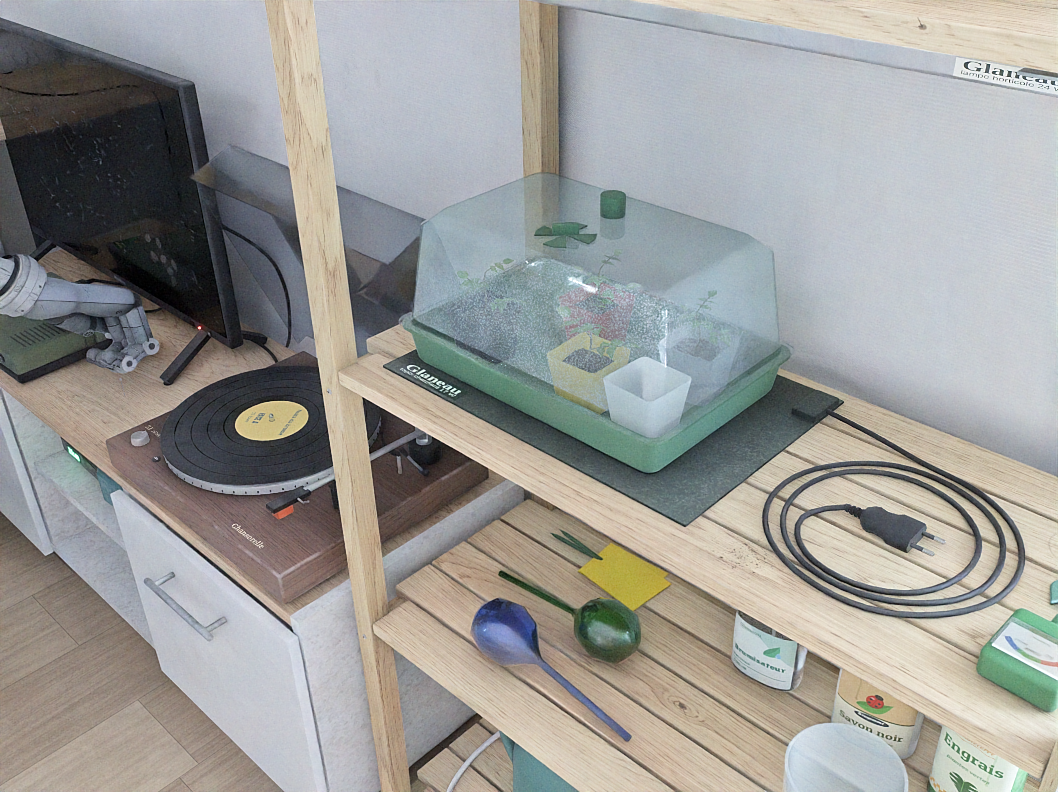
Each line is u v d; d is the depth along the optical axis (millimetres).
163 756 1671
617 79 1110
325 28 1424
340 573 1313
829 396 985
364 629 1268
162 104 1521
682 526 846
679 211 1123
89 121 1718
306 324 1788
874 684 719
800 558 804
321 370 1083
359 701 1380
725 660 1191
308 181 958
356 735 1402
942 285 946
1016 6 531
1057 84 601
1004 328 921
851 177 966
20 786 1628
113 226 1821
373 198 1504
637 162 1136
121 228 1801
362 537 1185
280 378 1555
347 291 1038
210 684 1529
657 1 620
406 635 1234
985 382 954
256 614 1285
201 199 1558
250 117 1648
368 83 1406
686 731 1108
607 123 1144
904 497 872
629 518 856
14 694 1786
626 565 1321
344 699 1356
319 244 992
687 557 814
